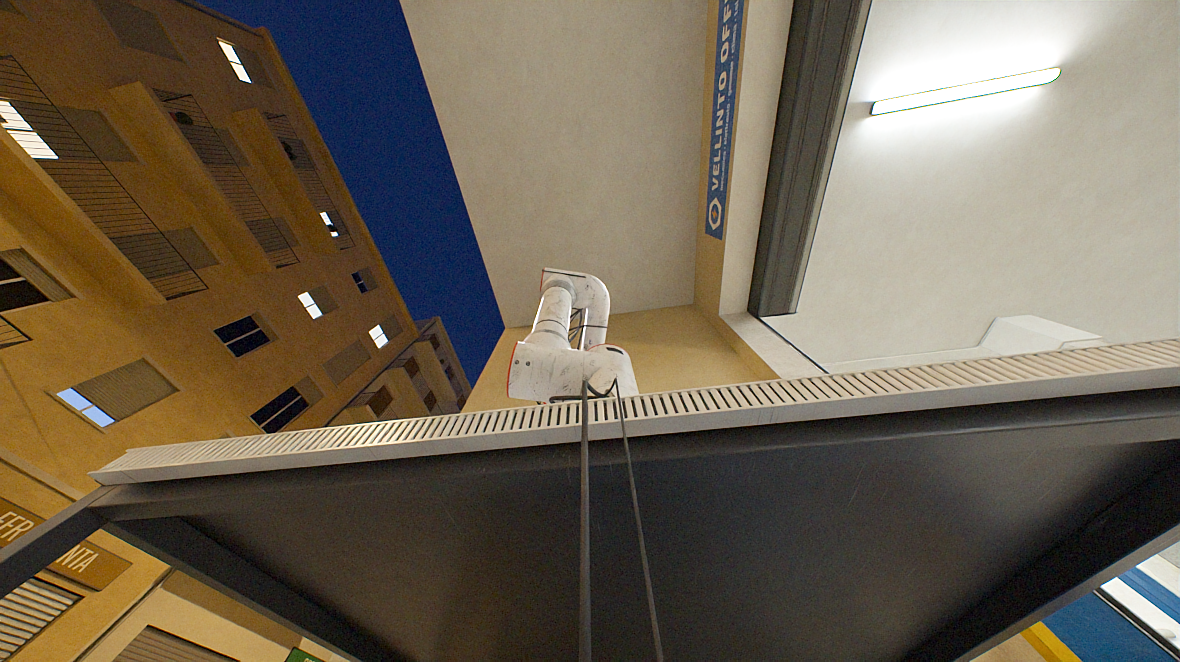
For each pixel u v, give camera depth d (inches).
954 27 97.79
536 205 128.92
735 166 93.47
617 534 19.29
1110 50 99.70
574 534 19.42
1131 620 35.50
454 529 19.46
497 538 19.94
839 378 13.37
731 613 25.70
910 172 119.22
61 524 15.44
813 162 92.62
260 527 19.94
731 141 92.54
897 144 114.54
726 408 12.90
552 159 119.89
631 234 134.23
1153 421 11.08
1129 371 11.20
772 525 18.28
